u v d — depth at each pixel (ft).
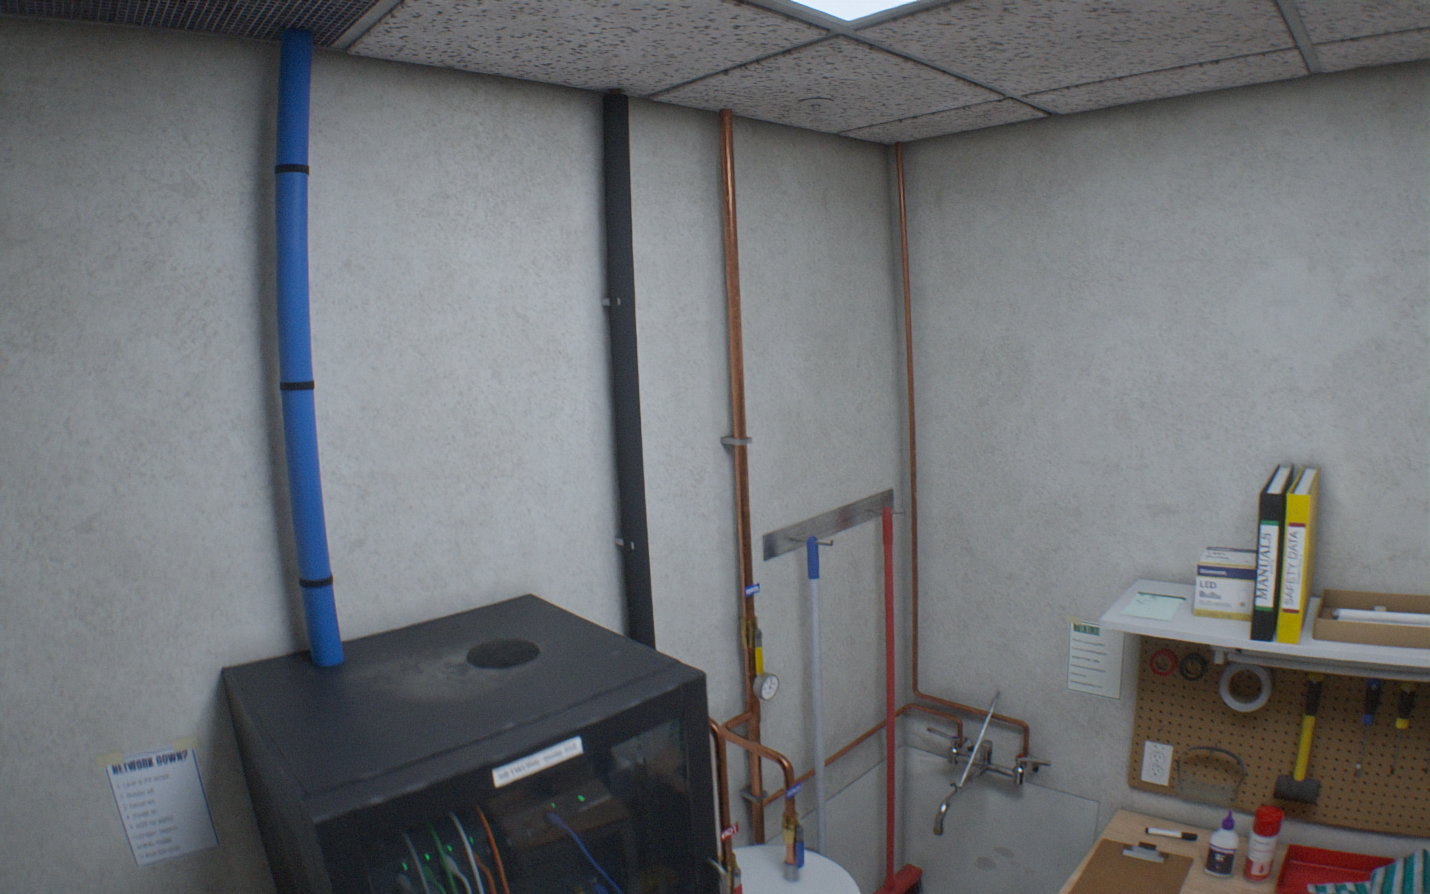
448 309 4.150
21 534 2.550
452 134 4.209
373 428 3.804
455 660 3.422
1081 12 3.640
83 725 2.599
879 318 6.951
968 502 6.627
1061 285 6.051
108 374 2.905
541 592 4.428
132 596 2.871
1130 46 4.169
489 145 4.372
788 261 6.129
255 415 3.380
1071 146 5.966
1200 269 5.276
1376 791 4.026
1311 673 4.396
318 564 3.286
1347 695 4.297
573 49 4.014
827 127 6.266
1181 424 5.367
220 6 2.985
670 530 5.154
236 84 3.371
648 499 5.041
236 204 3.368
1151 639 5.380
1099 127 5.797
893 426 7.032
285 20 3.274
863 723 6.570
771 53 4.373
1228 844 4.325
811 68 4.594
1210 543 5.172
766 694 5.278
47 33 2.718
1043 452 6.151
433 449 4.032
